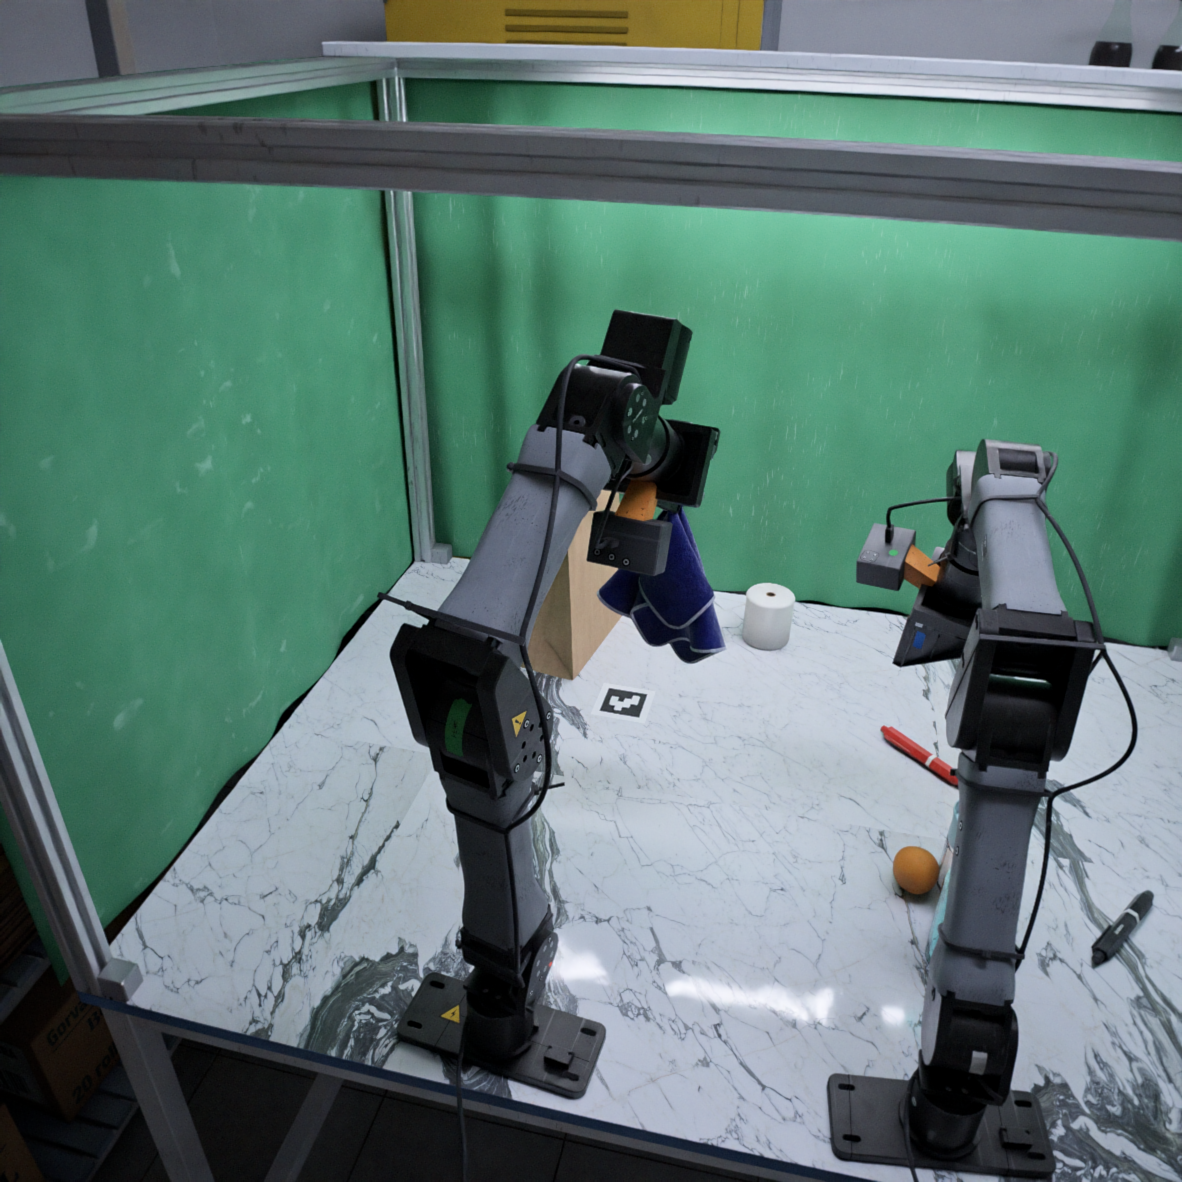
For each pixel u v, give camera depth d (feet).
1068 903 3.512
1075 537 4.784
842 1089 2.886
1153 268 4.116
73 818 3.108
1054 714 2.501
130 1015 3.188
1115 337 4.290
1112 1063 2.962
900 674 4.727
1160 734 4.353
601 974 3.234
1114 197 1.398
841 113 4.106
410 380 5.070
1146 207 1.394
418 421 5.153
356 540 4.914
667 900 3.509
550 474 2.293
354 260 4.421
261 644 4.102
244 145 1.633
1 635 2.706
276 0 6.700
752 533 5.189
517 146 1.534
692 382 4.823
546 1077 2.877
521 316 4.881
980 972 2.549
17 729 2.628
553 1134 5.545
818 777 4.085
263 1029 3.029
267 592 4.115
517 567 2.230
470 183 1.579
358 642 4.888
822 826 3.839
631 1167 5.388
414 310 4.877
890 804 3.950
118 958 3.241
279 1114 5.607
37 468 2.716
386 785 4.001
